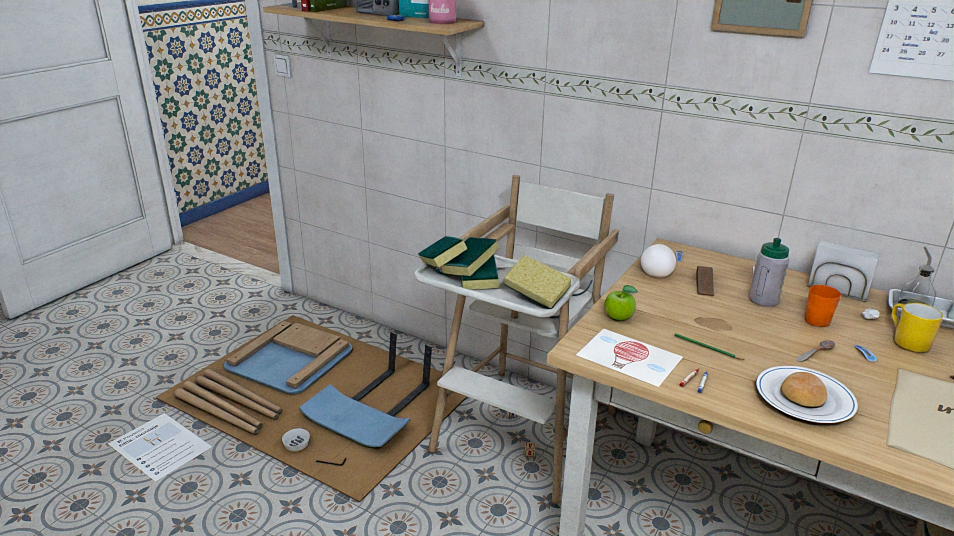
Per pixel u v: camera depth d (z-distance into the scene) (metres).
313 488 2.349
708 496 2.343
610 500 2.318
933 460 1.420
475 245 2.071
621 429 2.629
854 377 1.661
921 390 1.619
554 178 2.487
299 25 2.836
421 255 2.087
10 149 3.086
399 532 2.191
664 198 2.301
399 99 2.713
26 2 3.010
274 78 3.019
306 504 2.287
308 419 2.646
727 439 1.620
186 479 2.382
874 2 1.816
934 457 1.426
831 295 1.865
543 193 2.368
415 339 3.146
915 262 1.991
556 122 2.401
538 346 2.812
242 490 2.339
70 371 2.912
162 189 3.826
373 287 3.188
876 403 1.577
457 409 2.718
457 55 2.504
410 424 2.626
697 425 1.648
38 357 2.998
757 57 2.002
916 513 1.458
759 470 2.454
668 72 2.144
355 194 3.027
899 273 2.022
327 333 3.098
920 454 1.433
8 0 2.952
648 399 1.619
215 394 2.773
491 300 1.942
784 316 1.899
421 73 2.615
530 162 2.513
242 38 4.232
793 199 2.094
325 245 3.251
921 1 1.765
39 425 2.619
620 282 2.056
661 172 2.273
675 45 2.104
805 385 1.541
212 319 3.276
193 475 2.398
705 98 2.116
